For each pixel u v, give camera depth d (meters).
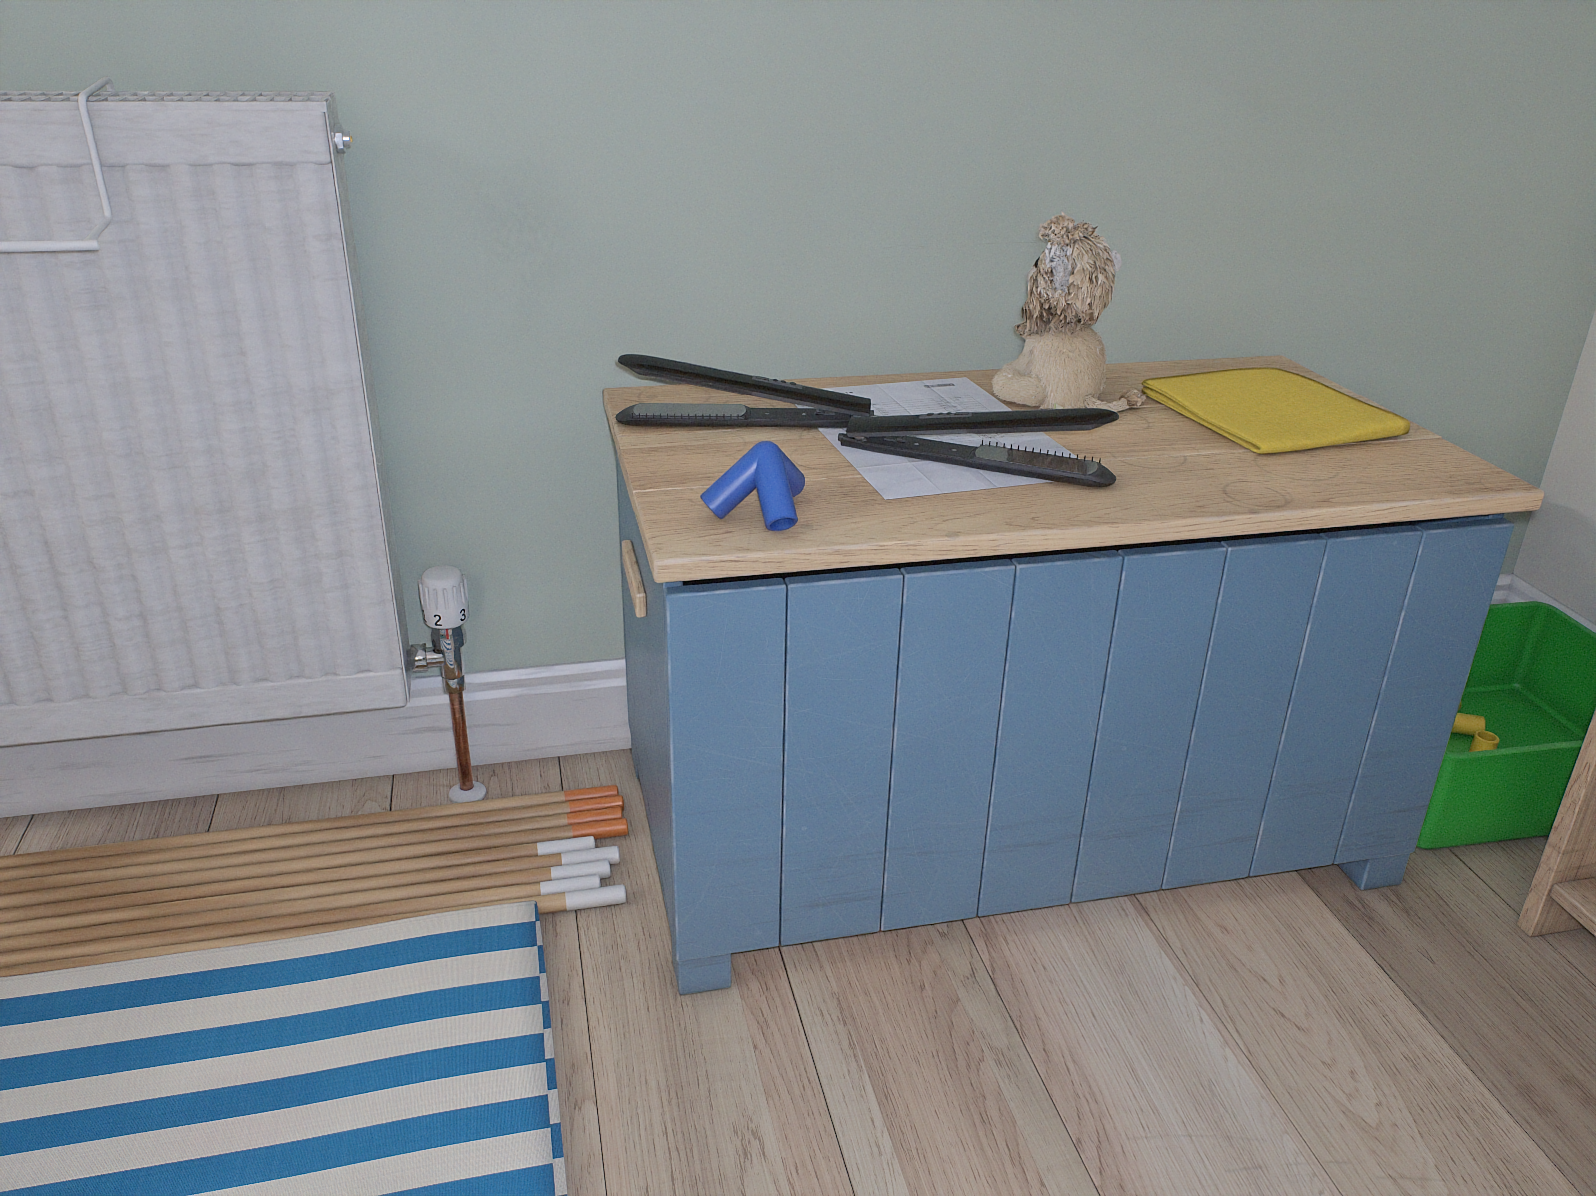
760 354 1.370
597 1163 1.018
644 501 1.057
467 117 1.197
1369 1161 1.038
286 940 1.210
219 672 1.274
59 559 1.182
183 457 1.170
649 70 1.216
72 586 1.196
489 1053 1.086
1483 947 1.268
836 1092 1.087
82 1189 0.965
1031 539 1.026
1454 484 1.138
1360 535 1.121
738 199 1.290
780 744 1.074
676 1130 1.048
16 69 1.097
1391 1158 1.042
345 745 1.449
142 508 1.181
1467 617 1.192
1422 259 1.508
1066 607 1.079
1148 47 1.317
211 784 1.432
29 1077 1.058
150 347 1.121
